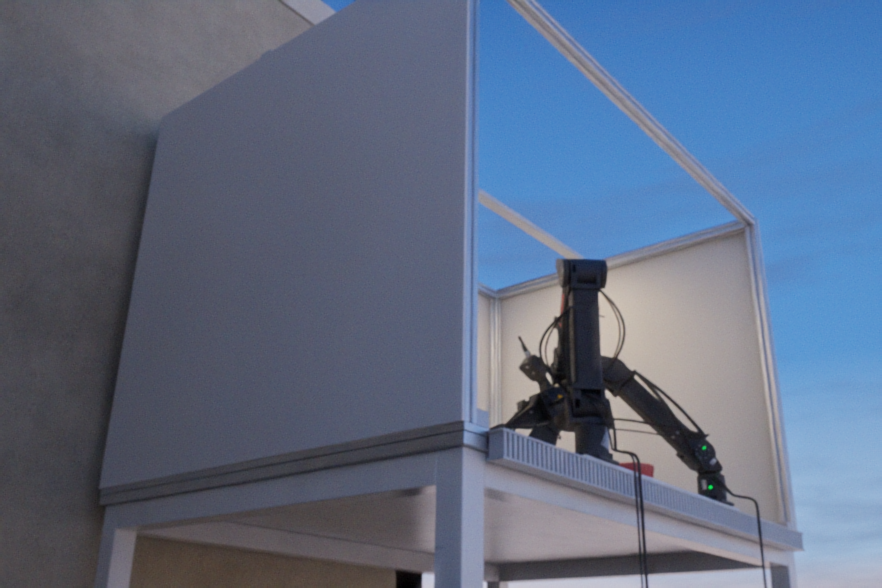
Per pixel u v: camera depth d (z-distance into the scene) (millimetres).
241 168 1814
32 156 1906
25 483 1734
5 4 1928
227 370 1623
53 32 2014
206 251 1800
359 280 1464
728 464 2368
